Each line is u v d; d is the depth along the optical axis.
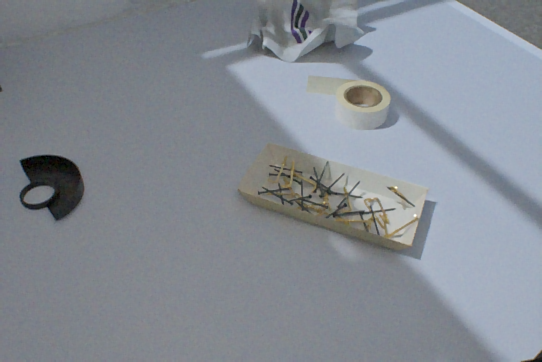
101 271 0.712
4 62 1.064
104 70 1.046
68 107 0.962
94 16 1.174
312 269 0.716
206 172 0.846
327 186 0.825
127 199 0.804
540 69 1.056
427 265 0.721
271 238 0.753
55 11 1.128
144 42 1.120
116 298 0.683
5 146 0.887
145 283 0.699
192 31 1.153
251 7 1.230
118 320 0.661
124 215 0.782
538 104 0.976
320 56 1.085
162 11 1.214
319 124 0.932
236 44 1.116
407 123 0.935
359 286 0.697
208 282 0.701
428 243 0.748
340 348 0.636
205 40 1.127
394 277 0.708
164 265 0.719
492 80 1.029
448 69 1.055
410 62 1.072
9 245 0.742
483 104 0.975
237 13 1.210
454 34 1.149
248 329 0.653
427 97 0.989
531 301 0.683
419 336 0.647
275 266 0.719
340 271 0.714
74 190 0.811
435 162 0.865
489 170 0.852
